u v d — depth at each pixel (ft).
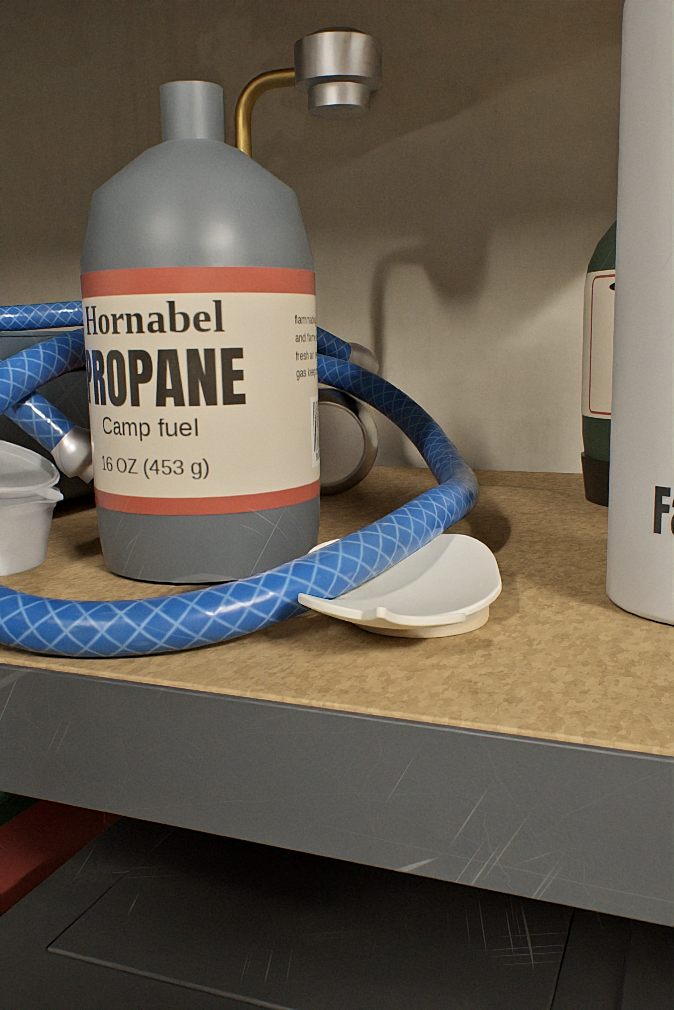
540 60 2.154
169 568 1.251
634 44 1.003
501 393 2.315
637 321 1.031
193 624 0.961
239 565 1.257
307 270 1.284
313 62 1.647
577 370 2.238
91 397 1.290
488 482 2.071
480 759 0.792
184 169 1.194
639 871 0.756
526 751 0.775
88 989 1.232
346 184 2.373
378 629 1.037
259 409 1.232
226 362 1.203
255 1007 1.192
